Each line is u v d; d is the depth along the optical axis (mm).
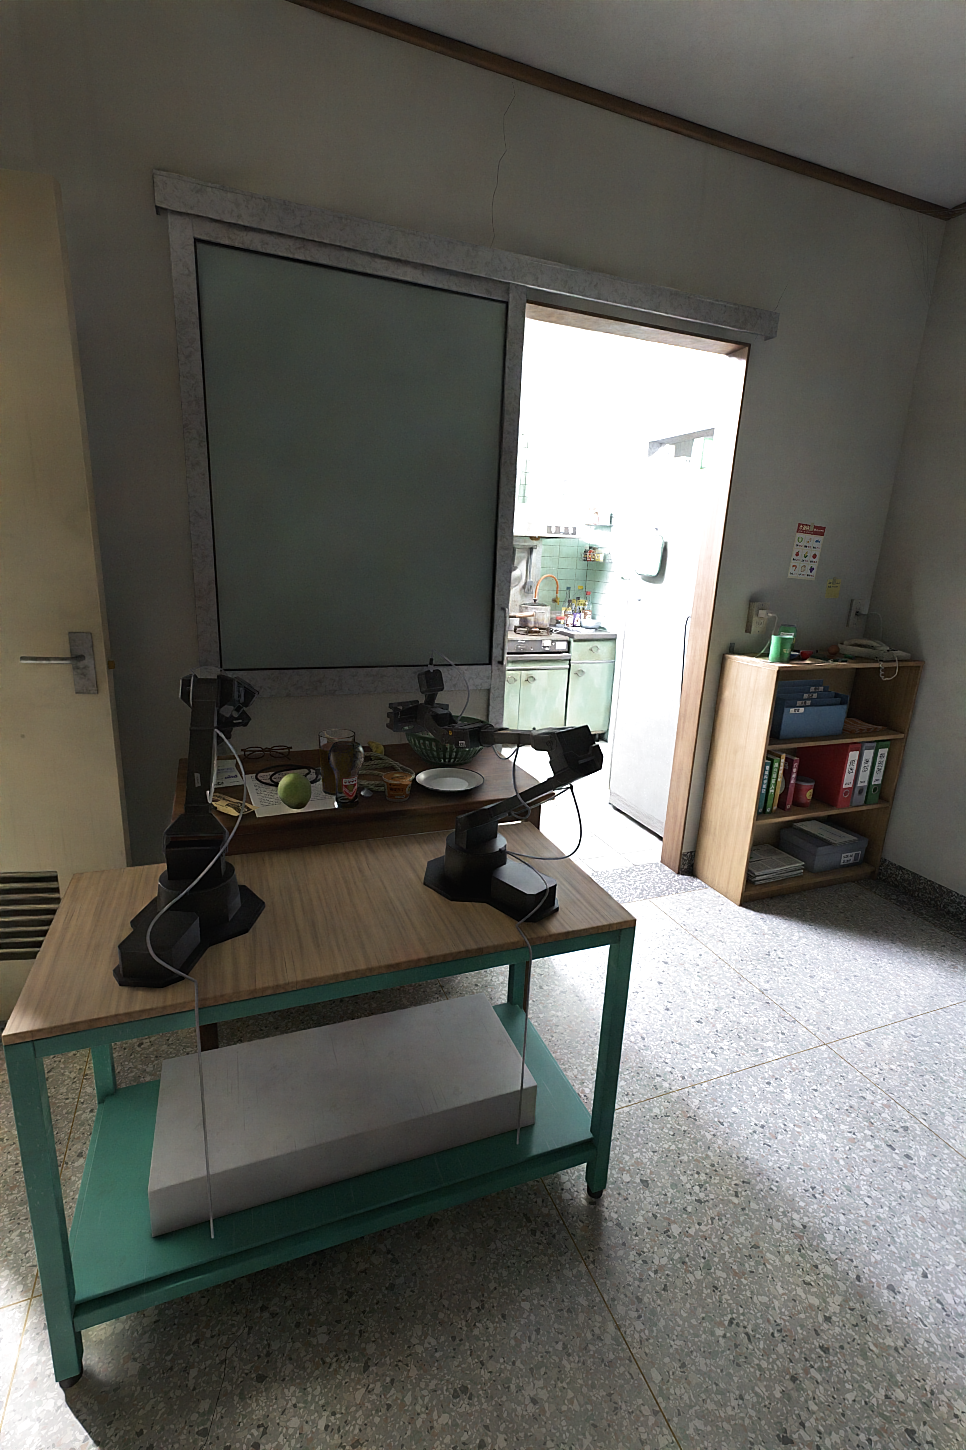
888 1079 1758
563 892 1314
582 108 1923
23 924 1926
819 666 2419
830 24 1655
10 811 1662
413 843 1503
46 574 1532
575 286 1981
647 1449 1013
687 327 2216
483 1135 1345
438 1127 1297
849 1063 1806
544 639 4404
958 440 2488
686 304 2126
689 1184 1436
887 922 2534
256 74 1629
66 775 1657
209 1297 1185
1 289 1382
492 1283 1226
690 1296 1221
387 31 1690
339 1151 1227
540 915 1210
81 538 1522
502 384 1998
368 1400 1054
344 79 1697
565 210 1976
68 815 1684
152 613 1842
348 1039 1463
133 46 1535
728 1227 1349
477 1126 1333
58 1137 1483
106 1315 1047
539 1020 1915
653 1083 1705
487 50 1782
